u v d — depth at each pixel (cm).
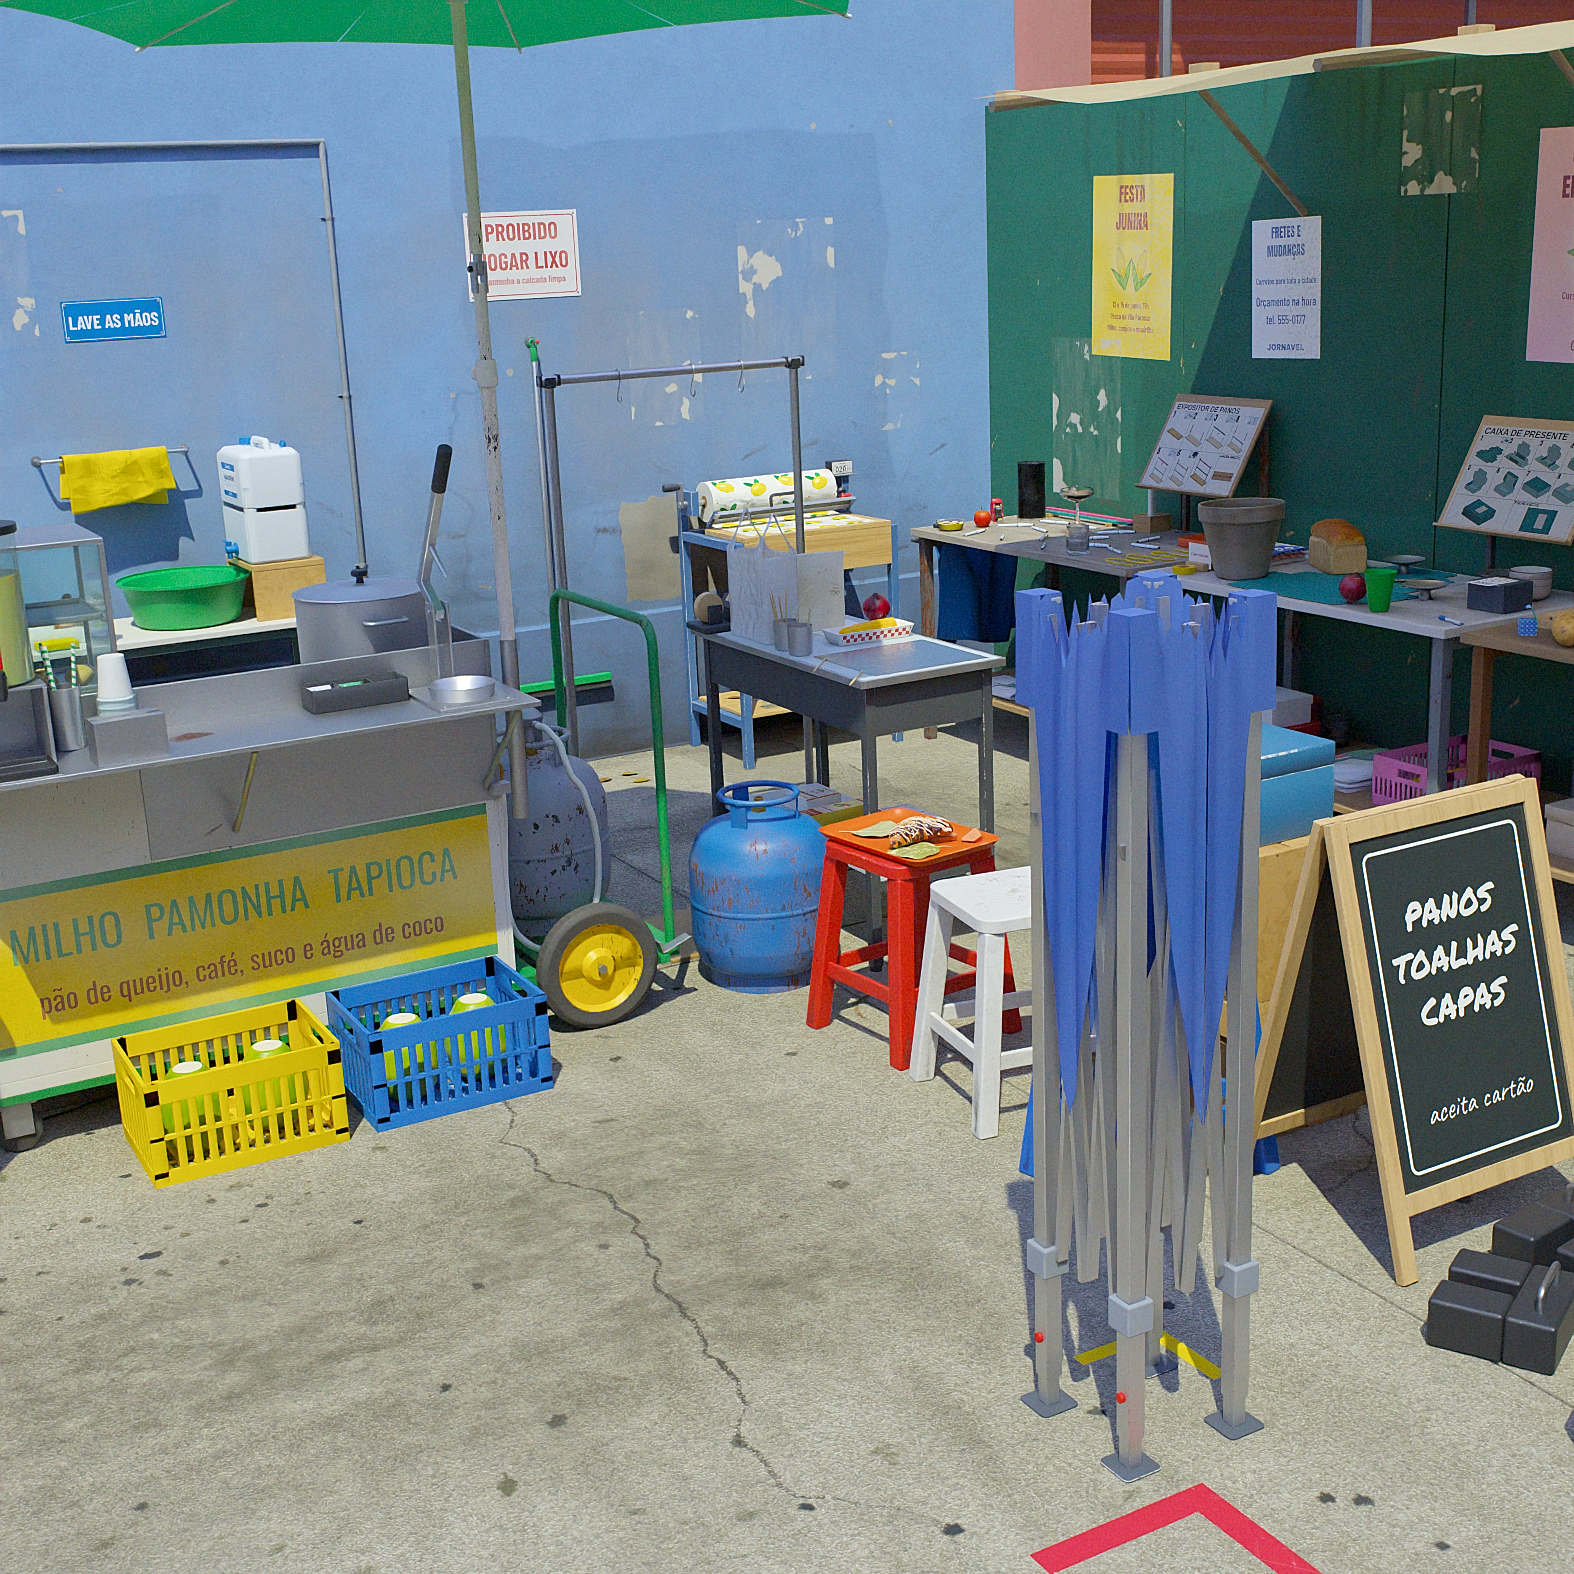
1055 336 727.2
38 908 410.1
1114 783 275.4
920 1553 281.9
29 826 405.8
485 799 453.3
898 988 440.5
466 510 676.8
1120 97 515.2
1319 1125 407.7
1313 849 346.5
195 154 611.2
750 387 719.0
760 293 713.2
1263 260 629.2
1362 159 587.3
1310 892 351.3
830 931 461.2
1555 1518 283.2
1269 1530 283.4
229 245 621.6
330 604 445.3
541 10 471.4
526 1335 342.7
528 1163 406.7
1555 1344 315.7
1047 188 717.3
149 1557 288.5
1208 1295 345.6
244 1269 369.3
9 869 405.7
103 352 610.2
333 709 422.1
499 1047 433.7
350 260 640.6
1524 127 536.4
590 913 466.4
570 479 692.8
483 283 423.2
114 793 412.7
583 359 685.9
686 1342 338.3
